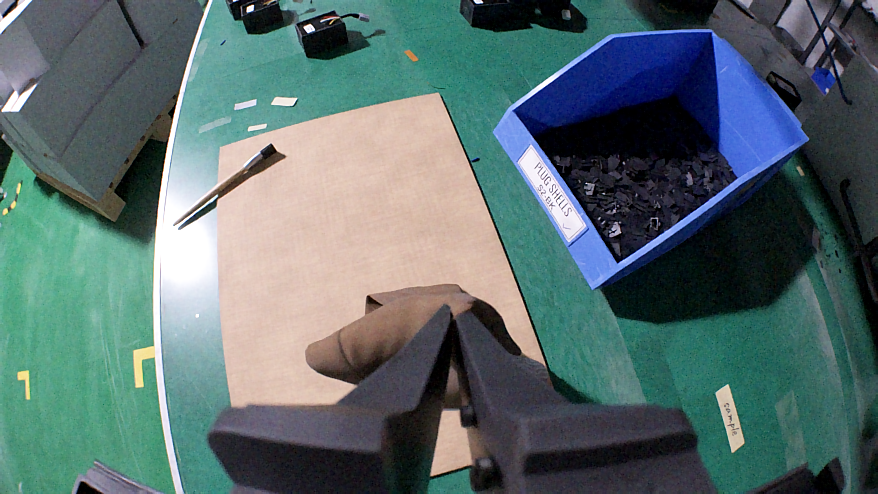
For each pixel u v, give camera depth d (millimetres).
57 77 760
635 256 300
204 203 396
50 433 840
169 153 438
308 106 471
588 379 333
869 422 267
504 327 176
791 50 1655
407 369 83
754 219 420
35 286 1116
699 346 346
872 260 369
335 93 482
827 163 438
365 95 480
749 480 274
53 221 1272
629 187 402
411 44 532
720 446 296
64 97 831
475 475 76
